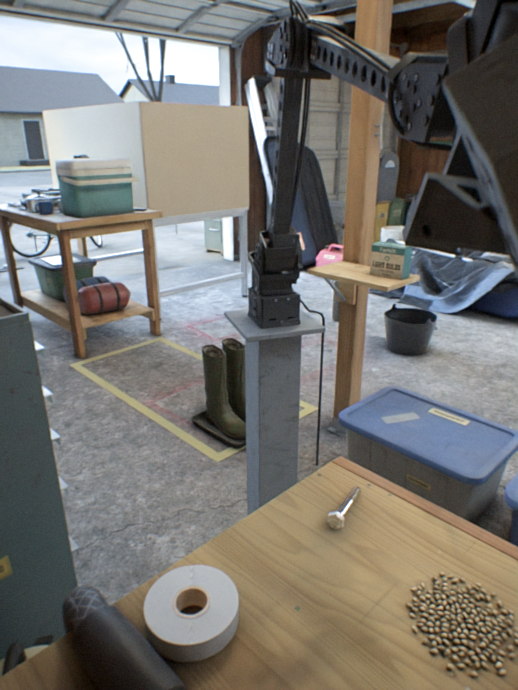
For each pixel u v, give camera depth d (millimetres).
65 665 385
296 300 1070
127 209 3147
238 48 4957
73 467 2128
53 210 3278
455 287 3922
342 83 6132
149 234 3293
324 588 449
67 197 2984
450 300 3949
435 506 549
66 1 3663
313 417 2499
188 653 381
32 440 995
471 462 1683
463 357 3174
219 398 2344
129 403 2642
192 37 4569
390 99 446
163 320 3861
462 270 3911
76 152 4048
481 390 2756
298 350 1119
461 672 378
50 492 1053
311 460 2164
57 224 2816
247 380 1201
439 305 4070
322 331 1077
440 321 3802
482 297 3905
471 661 386
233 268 5412
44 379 2916
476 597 436
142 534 1763
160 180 3523
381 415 1973
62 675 378
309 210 5061
